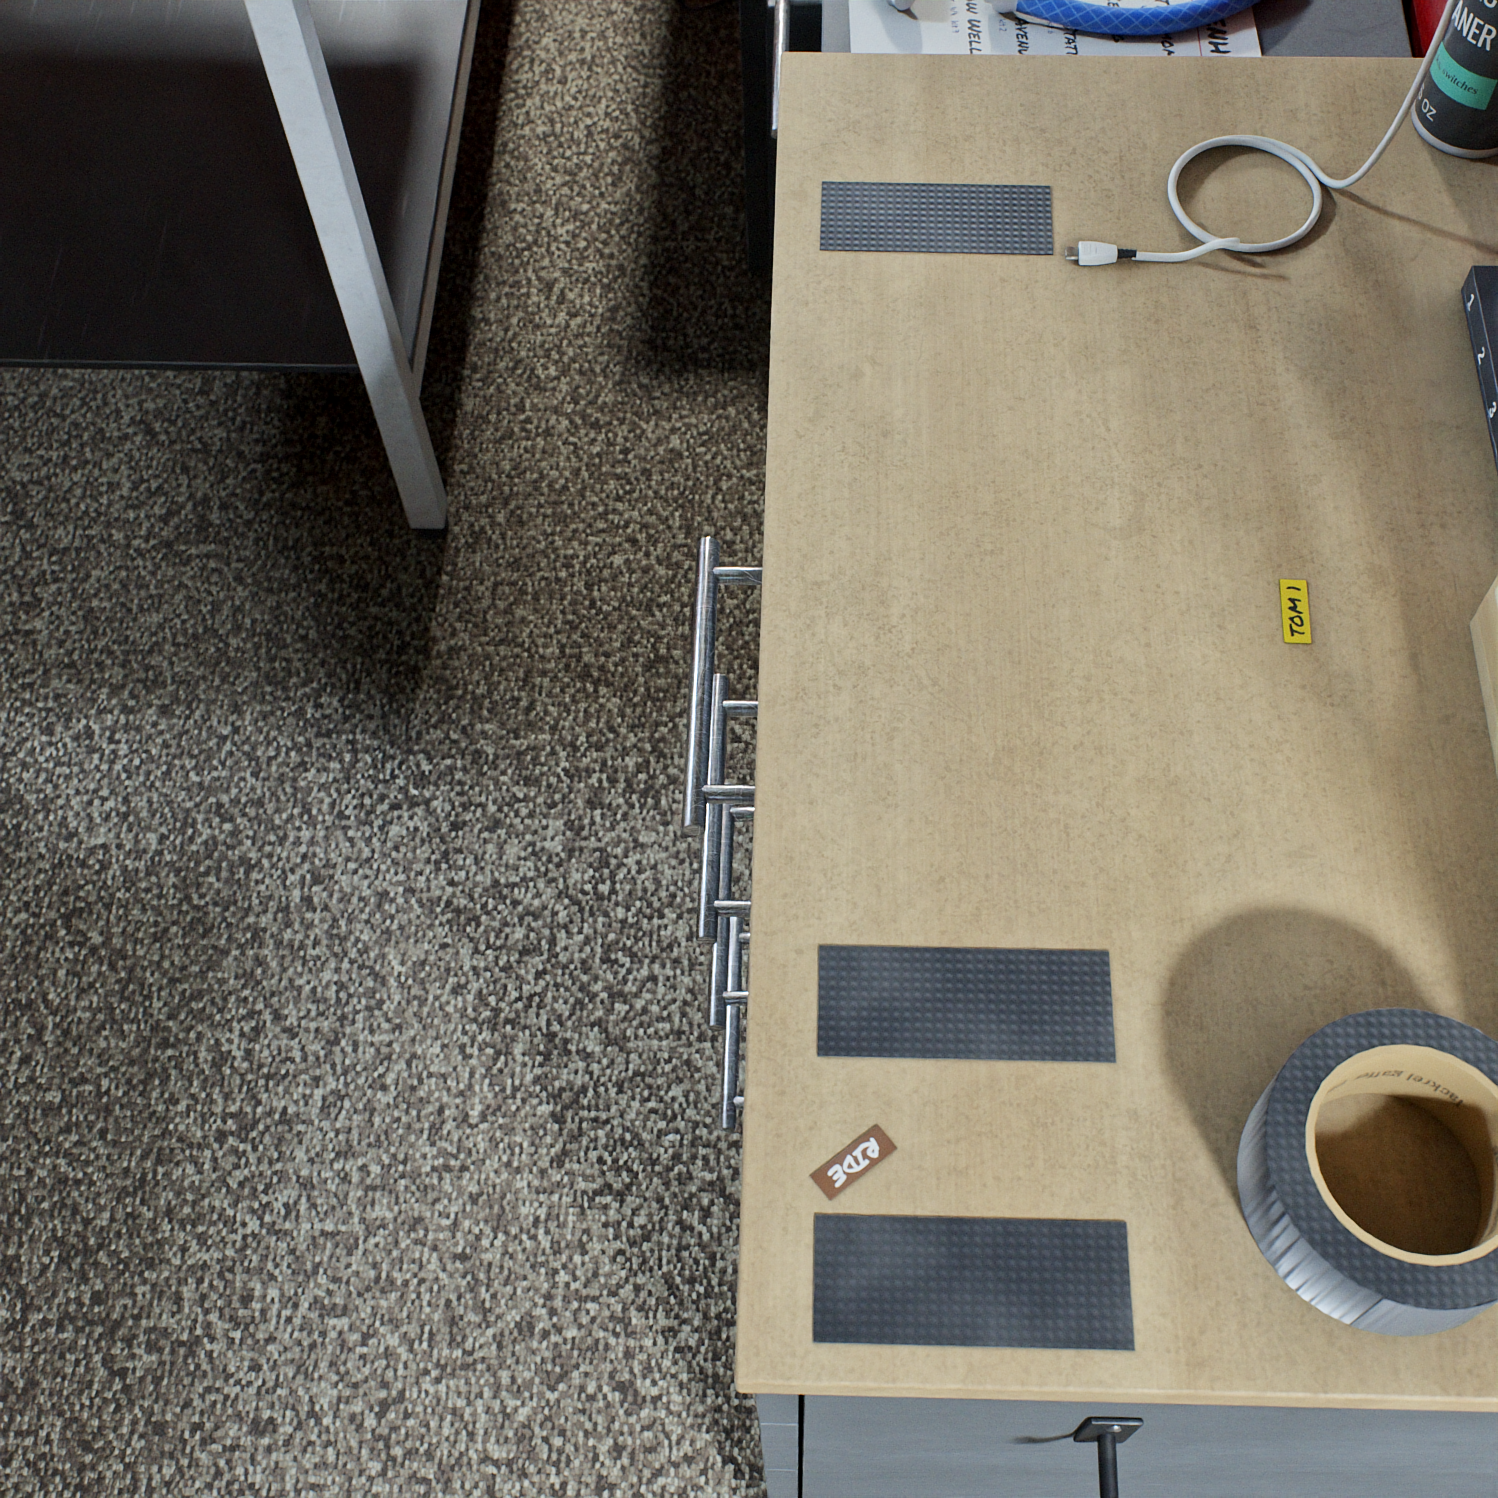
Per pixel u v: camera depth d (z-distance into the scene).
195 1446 1.477
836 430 0.887
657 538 1.893
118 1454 1.475
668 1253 1.546
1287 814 0.787
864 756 0.803
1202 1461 0.853
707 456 1.942
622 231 2.095
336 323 1.735
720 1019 1.123
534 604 1.856
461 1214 1.564
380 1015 1.650
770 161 1.911
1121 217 0.951
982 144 0.977
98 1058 1.633
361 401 1.982
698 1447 1.473
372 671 1.821
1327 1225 0.656
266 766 1.771
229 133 1.855
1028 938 0.761
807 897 0.771
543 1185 1.575
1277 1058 0.735
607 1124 1.600
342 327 1.732
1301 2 1.273
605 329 2.027
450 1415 1.486
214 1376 1.503
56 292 1.757
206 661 1.829
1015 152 0.974
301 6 1.335
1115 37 1.258
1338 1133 0.721
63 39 1.923
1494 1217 0.685
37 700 1.809
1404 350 0.907
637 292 2.052
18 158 1.842
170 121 1.864
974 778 0.797
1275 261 0.936
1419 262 0.934
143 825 1.743
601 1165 1.582
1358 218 0.949
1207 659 0.824
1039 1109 0.726
